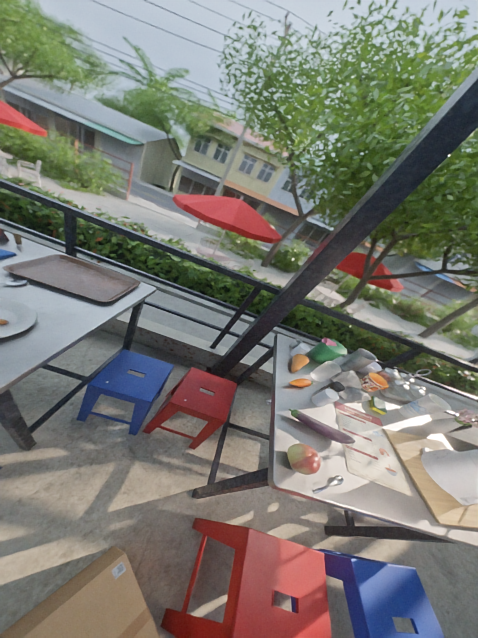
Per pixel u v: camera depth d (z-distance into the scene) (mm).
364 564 669
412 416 911
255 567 578
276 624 511
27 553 703
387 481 631
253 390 1661
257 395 1633
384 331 1229
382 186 679
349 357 1060
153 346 1634
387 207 713
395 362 1371
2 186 1045
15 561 683
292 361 977
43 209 2245
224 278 2553
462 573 1118
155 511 896
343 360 1087
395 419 893
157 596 724
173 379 1480
